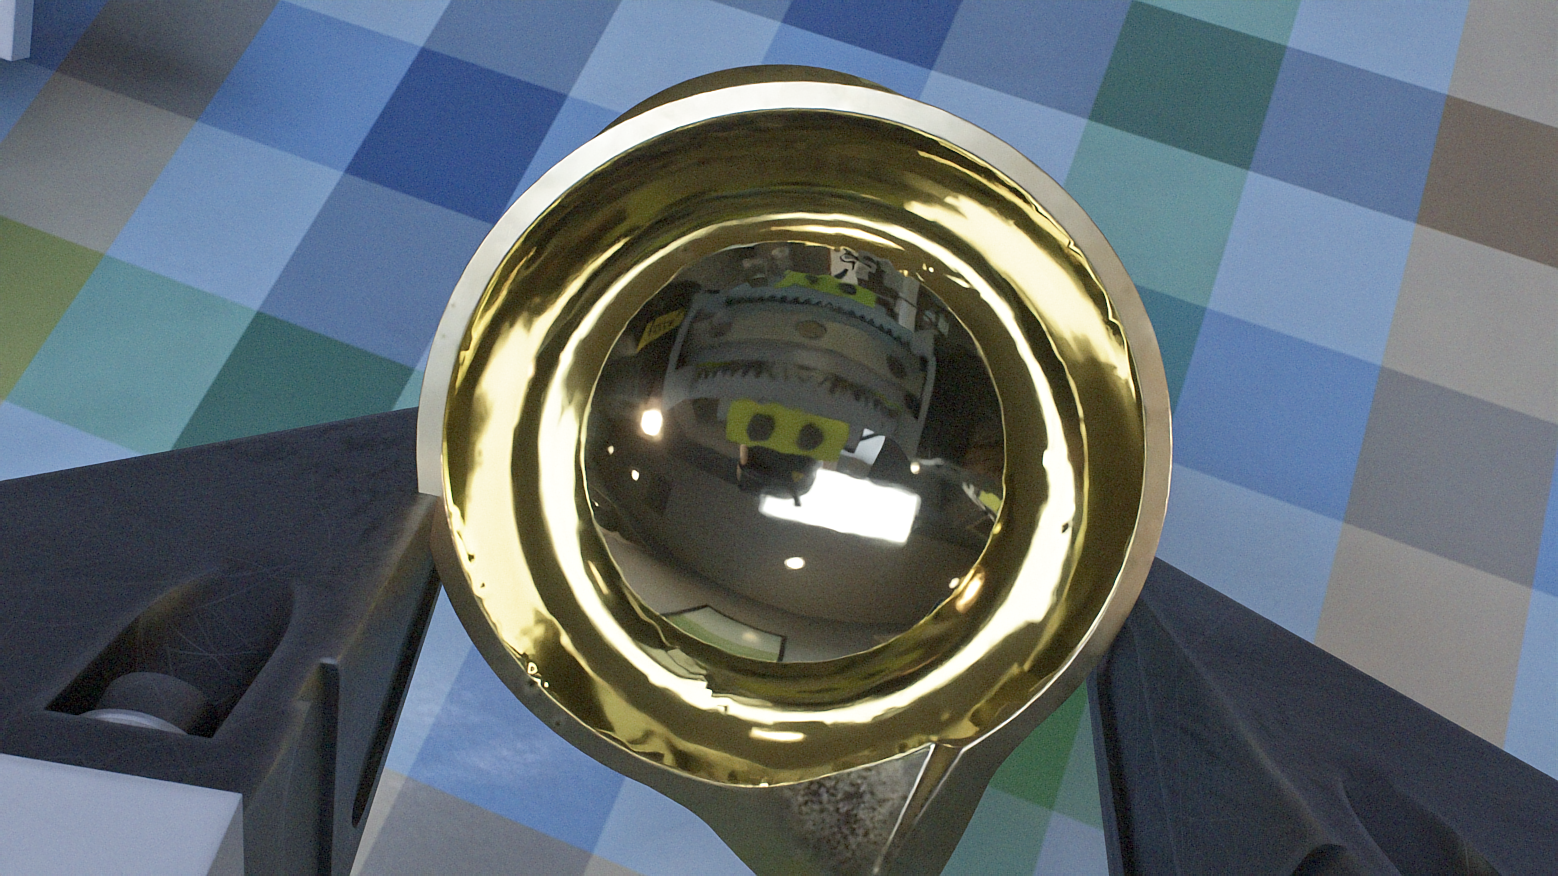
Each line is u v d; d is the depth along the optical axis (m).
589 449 0.110
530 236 0.093
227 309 0.317
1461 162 0.336
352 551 0.083
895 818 0.103
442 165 0.333
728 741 0.105
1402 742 0.094
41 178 0.331
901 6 0.354
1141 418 0.096
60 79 0.342
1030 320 0.104
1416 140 0.338
